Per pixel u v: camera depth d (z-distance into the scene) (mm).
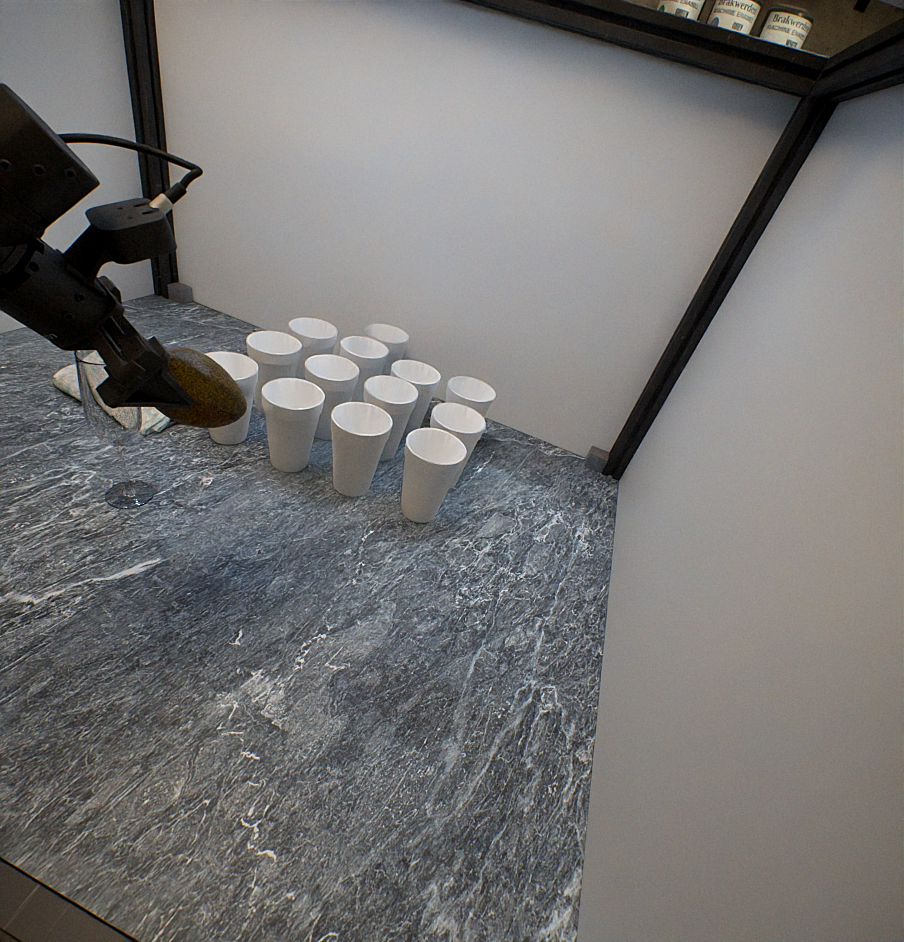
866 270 409
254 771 464
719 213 782
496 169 853
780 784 275
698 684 401
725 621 400
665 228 816
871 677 246
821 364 418
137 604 565
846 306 417
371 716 531
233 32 879
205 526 677
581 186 825
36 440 725
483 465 960
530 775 522
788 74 651
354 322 1097
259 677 534
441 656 609
